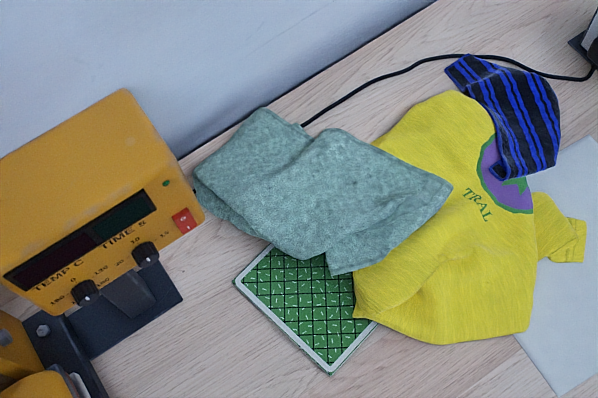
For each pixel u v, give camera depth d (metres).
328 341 0.860
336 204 0.878
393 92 1.006
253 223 0.875
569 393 0.821
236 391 0.851
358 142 0.936
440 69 1.016
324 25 0.995
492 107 0.958
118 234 0.635
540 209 0.896
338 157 0.917
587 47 0.984
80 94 0.808
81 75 0.785
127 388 0.862
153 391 0.858
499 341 0.851
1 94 0.736
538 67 1.005
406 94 1.003
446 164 0.924
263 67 0.987
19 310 0.914
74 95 0.803
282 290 0.891
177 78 0.891
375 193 0.904
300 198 0.882
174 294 0.901
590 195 0.919
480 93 0.957
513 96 0.956
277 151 0.945
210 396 0.851
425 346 0.856
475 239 0.878
